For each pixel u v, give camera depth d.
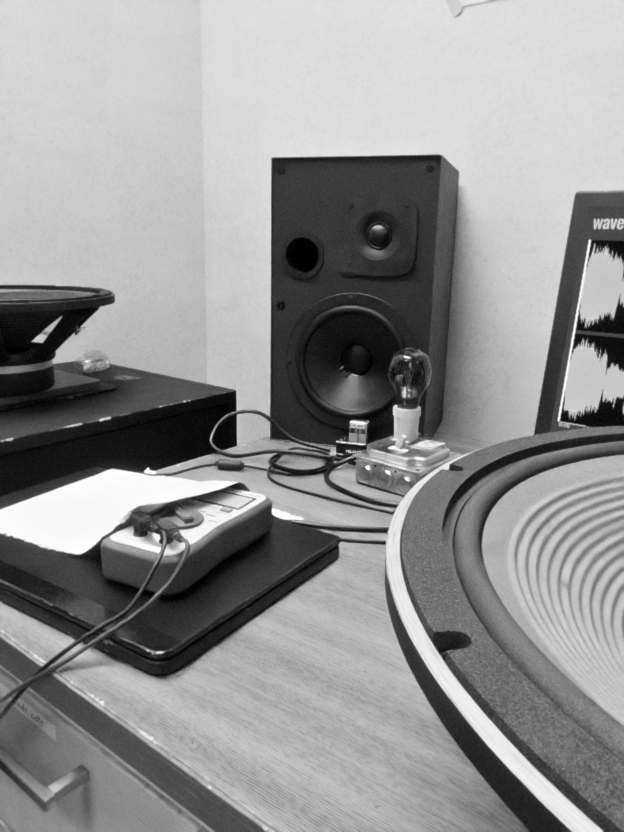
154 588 0.560
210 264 1.558
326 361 1.062
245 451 1.040
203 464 0.976
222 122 1.457
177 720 0.457
